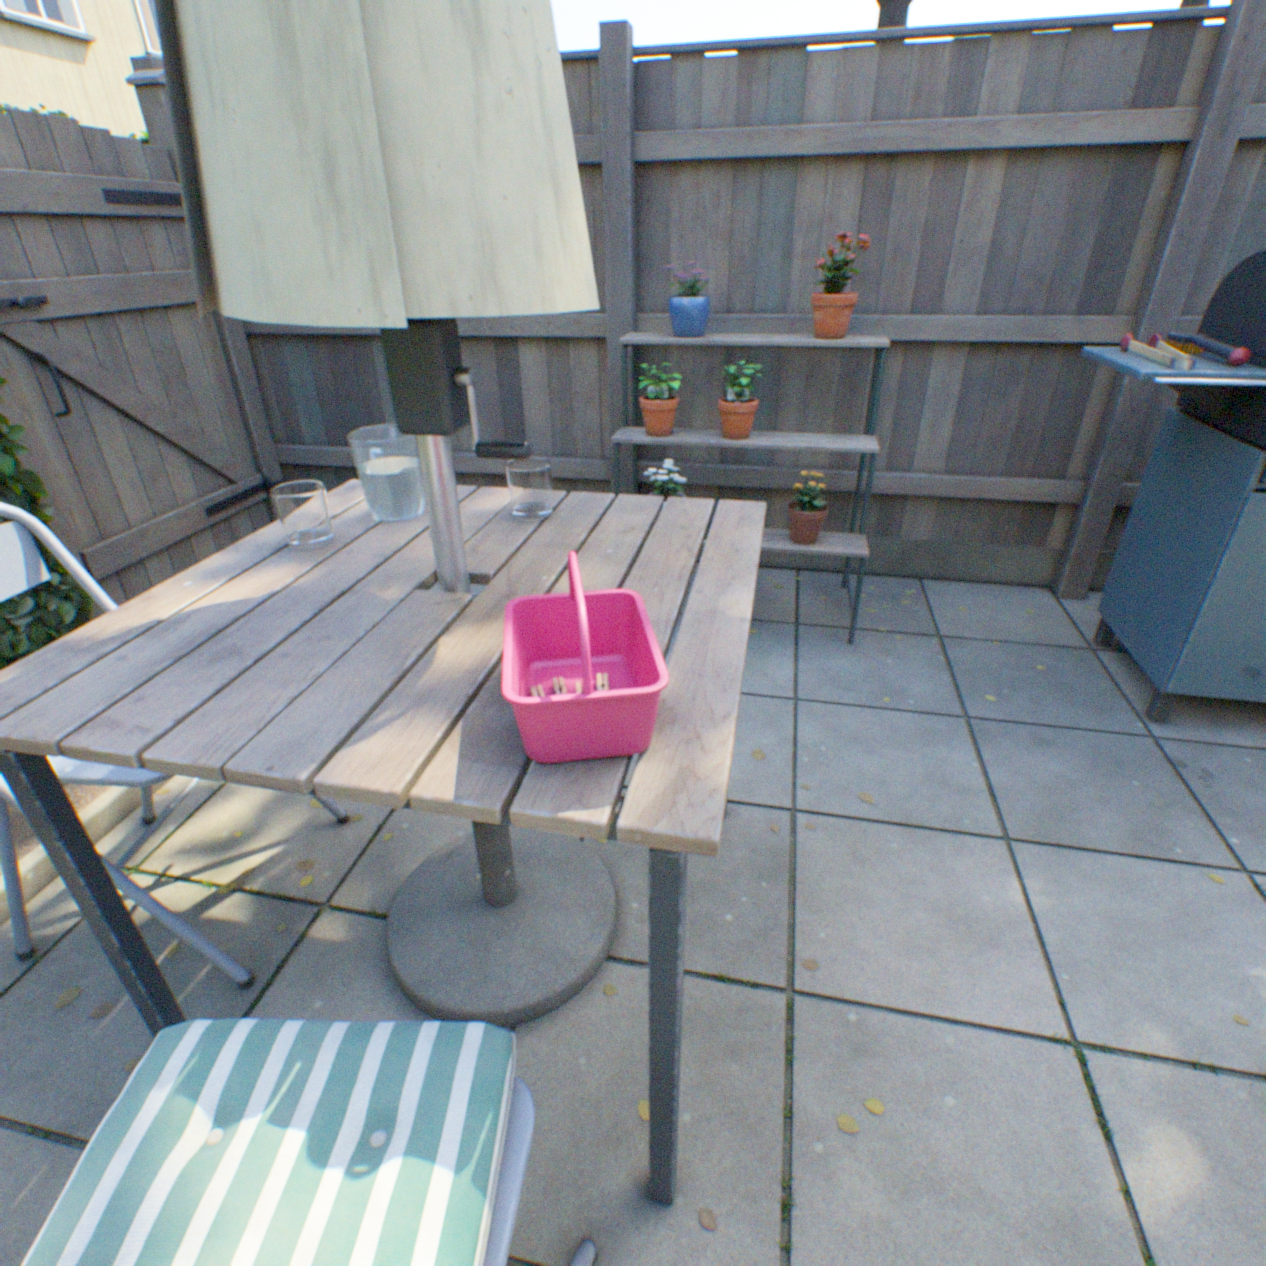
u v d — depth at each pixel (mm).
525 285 705
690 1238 943
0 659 1825
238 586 1023
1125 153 2009
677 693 768
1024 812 1623
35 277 1977
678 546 1130
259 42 582
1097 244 2121
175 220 2398
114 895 937
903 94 2052
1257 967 1275
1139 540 2038
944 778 1728
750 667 2183
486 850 1251
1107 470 2327
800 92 2096
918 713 1962
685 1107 1085
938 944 1326
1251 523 1604
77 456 2139
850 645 2290
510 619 742
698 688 776
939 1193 983
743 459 2657
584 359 2600
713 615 924
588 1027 1197
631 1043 1172
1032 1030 1181
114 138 2163
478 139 642
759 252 2317
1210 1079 1109
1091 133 1975
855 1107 1081
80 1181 578
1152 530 1972
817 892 1434
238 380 2705
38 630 1880
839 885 1449
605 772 656
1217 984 1248
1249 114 1889
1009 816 1612
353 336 2747
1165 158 1999
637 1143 1043
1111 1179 994
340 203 616
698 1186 994
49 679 811
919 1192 984
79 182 2047
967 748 1826
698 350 2502
